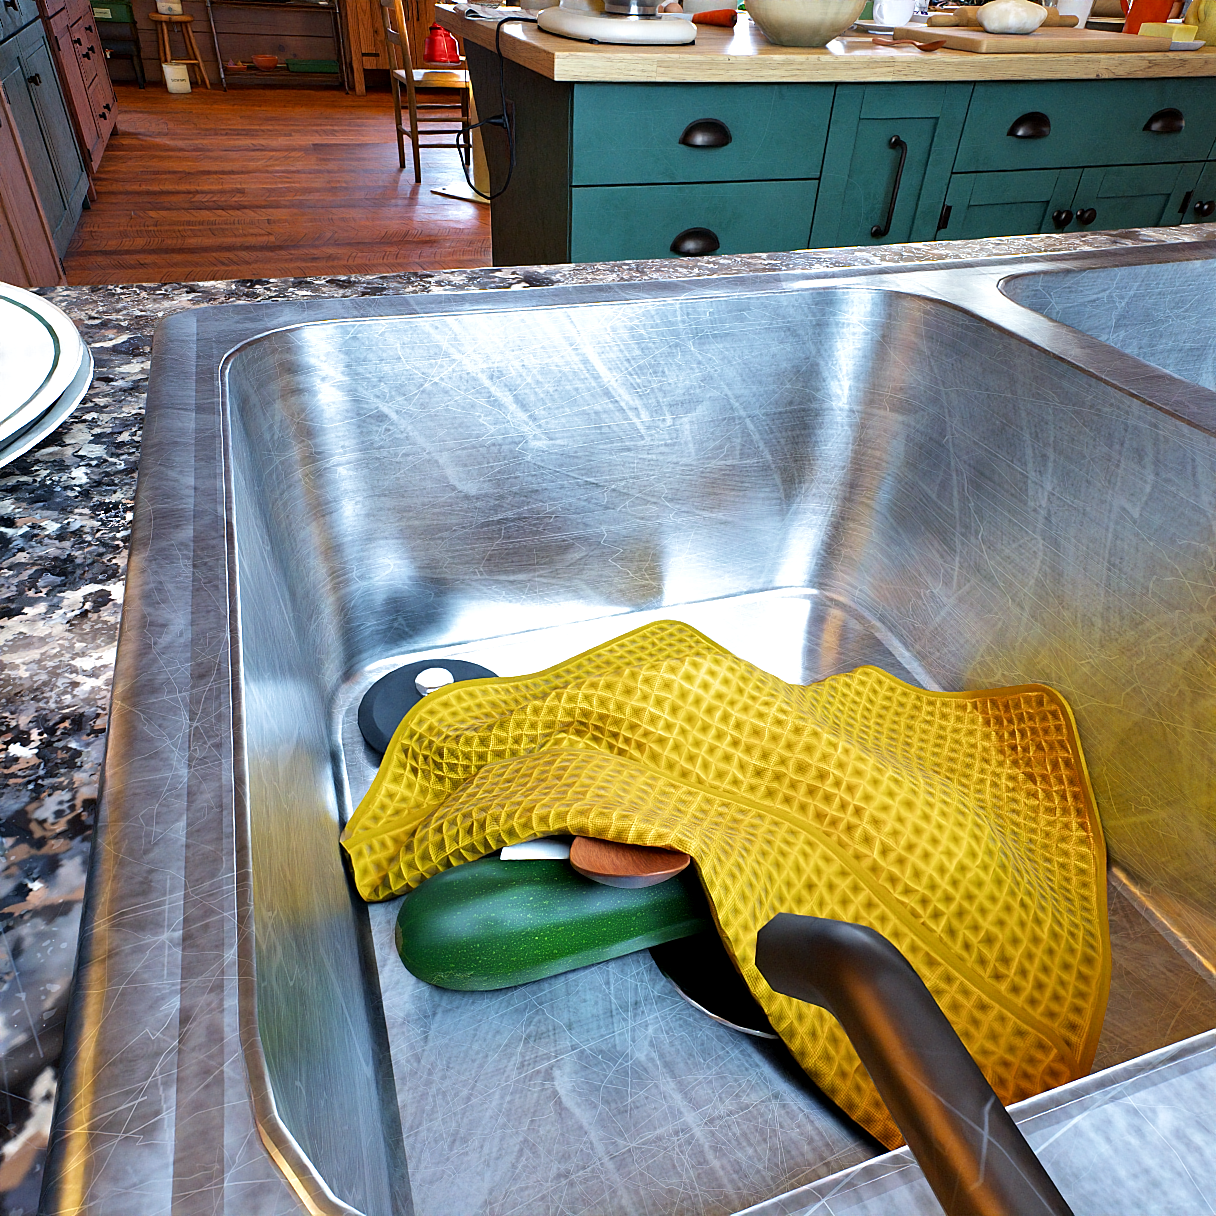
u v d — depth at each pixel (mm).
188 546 270
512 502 513
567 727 438
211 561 264
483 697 486
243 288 471
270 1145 140
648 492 540
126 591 251
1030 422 453
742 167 1683
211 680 223
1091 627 433
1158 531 395
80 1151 137
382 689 503
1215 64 1870
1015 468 466
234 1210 132
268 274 3448
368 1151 272
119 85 6868
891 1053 78
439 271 511
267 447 423
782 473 566
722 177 1681
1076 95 1831
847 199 1799
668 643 562
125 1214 131
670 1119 337
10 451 272
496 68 1927
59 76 3877
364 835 414
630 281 513
